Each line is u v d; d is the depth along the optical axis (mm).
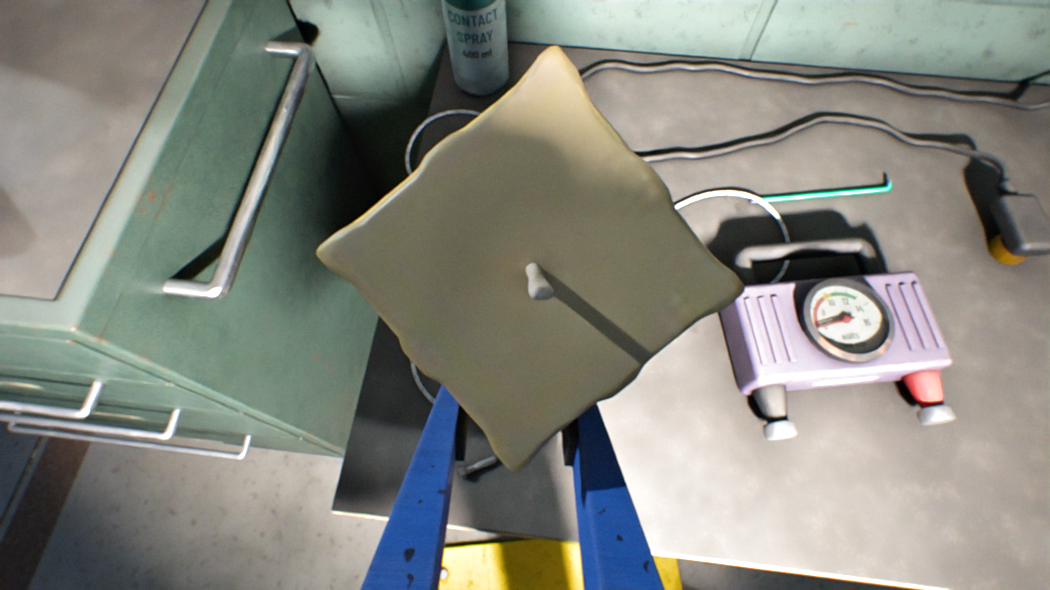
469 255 88
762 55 668
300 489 1226
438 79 662
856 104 642
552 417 92
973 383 506
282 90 662
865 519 460
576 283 90
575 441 113
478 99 649
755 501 466
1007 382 507
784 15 616
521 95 84
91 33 526
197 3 542
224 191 571
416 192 86
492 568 1147
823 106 641
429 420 112
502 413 92
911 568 445
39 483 1235
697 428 491
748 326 478
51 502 1218
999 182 563
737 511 463
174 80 505
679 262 89
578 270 89
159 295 494
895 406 498
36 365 548
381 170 984
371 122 867
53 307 413
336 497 470
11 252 429
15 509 1213
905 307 484
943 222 576
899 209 583
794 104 643
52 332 415
